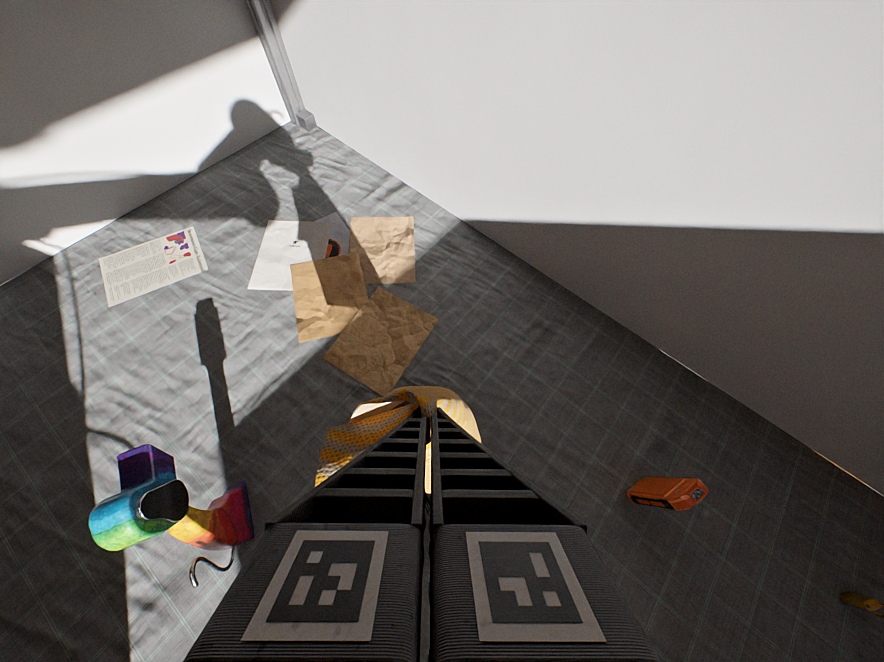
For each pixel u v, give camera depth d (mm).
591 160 479
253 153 858
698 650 456
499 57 462
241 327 642
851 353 432
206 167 825
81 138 622
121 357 606
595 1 355
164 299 662
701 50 328
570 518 64
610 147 449
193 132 757
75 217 687
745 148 358
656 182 442
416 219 781
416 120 653
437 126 627
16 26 496
